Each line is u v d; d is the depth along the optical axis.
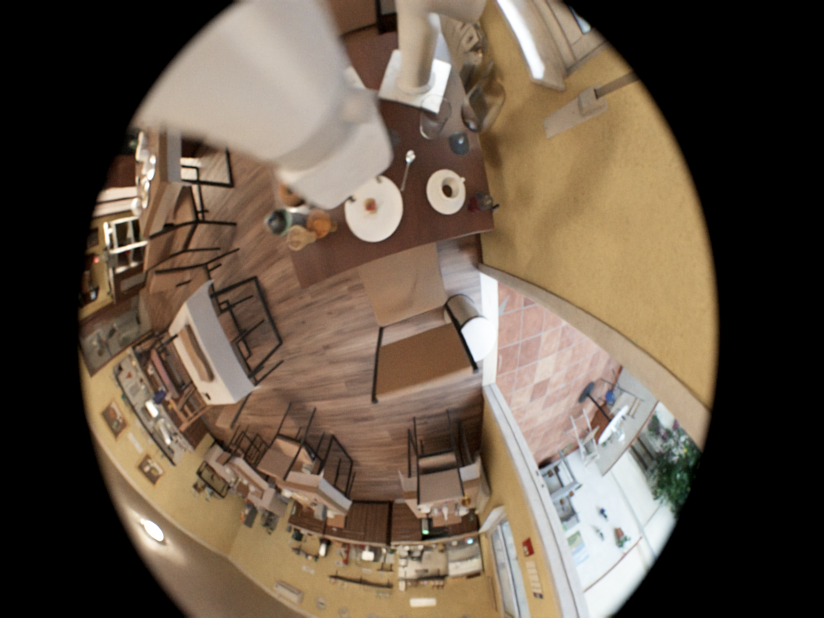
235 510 2.677
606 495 1.268
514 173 0.498
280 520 2.999
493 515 1.197
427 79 0.243
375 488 2.737
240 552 1.863
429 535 2.334
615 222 0.171
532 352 1.470
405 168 0.392
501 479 1.199
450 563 1.907
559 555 0.329
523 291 0.684
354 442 2.079
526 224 0.547
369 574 2.004
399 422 1.866
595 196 0.203
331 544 2.581
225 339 0.844
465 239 1.122
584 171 0.204
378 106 0.312
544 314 1.307
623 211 0.138
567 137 0.201
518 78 0.218
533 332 1.384
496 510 1.106
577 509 1.544
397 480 2.532
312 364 1.590
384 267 0.785
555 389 1.691
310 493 1.367
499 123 0.432
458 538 1.972
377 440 2.030
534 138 0.316
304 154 0.067
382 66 0.248
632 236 0.134
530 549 0.523
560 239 0.388
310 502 1.549
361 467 2.377
